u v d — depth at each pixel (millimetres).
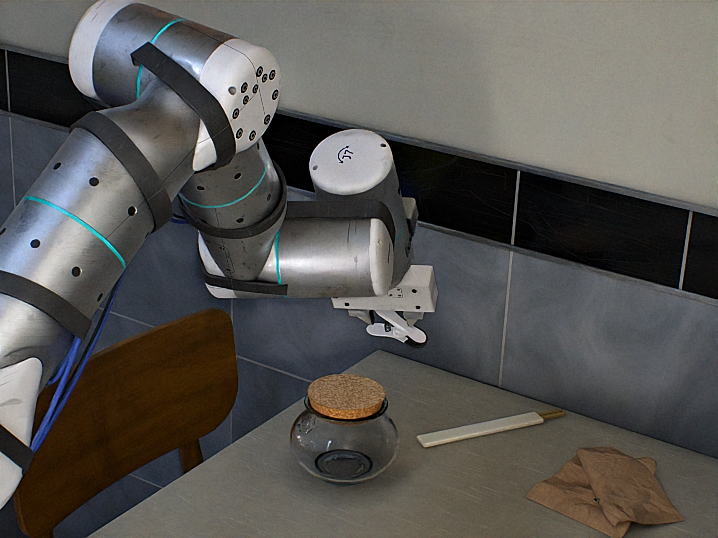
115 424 1988
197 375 2103
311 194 2131
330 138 1627
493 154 1944
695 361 1859
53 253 1117
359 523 1696
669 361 1880
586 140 1858
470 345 2055
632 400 1931
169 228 2325
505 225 1959
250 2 2099
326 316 2193
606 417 1963
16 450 1093
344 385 1775
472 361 2062
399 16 1961
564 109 1862
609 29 1792
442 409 1974
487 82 1915
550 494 1759
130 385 2004
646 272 1859
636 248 1856
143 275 2394
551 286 1947
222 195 1413
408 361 2111
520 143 1915
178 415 2087
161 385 2053
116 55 1238
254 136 1255
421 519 1710
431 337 2091
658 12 1749
